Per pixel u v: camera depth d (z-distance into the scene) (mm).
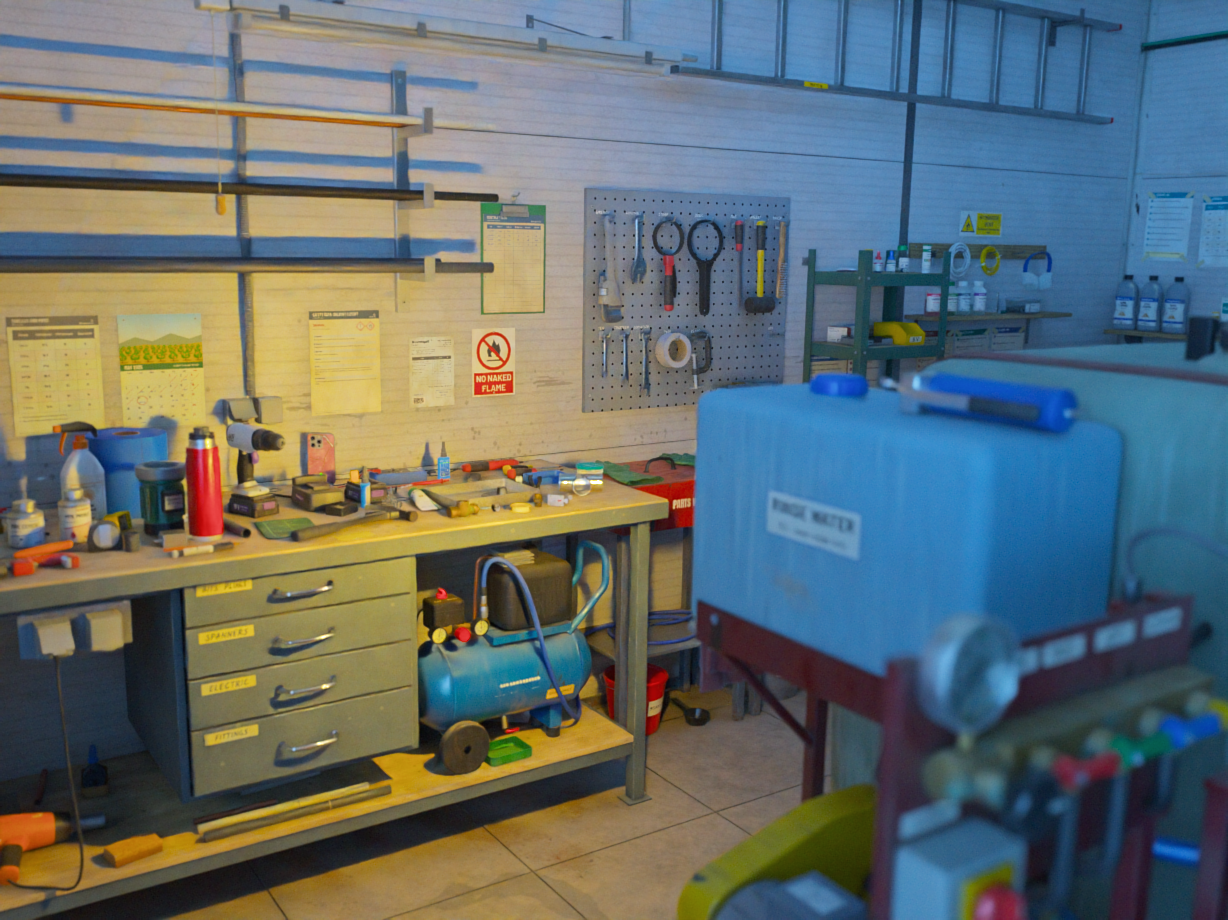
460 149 3471
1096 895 1759
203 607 2590
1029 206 4951
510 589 3147
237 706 2671
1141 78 5234
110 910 2811
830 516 1685
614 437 3952
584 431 3880
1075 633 1164
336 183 3280
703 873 1634
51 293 2924
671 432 4084
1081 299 5254
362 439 3448
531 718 3409
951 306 4597
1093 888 1762
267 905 2844
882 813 1083
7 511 2949
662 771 3599
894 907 1068
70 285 2945
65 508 2646
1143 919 1344
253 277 3195
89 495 2770
